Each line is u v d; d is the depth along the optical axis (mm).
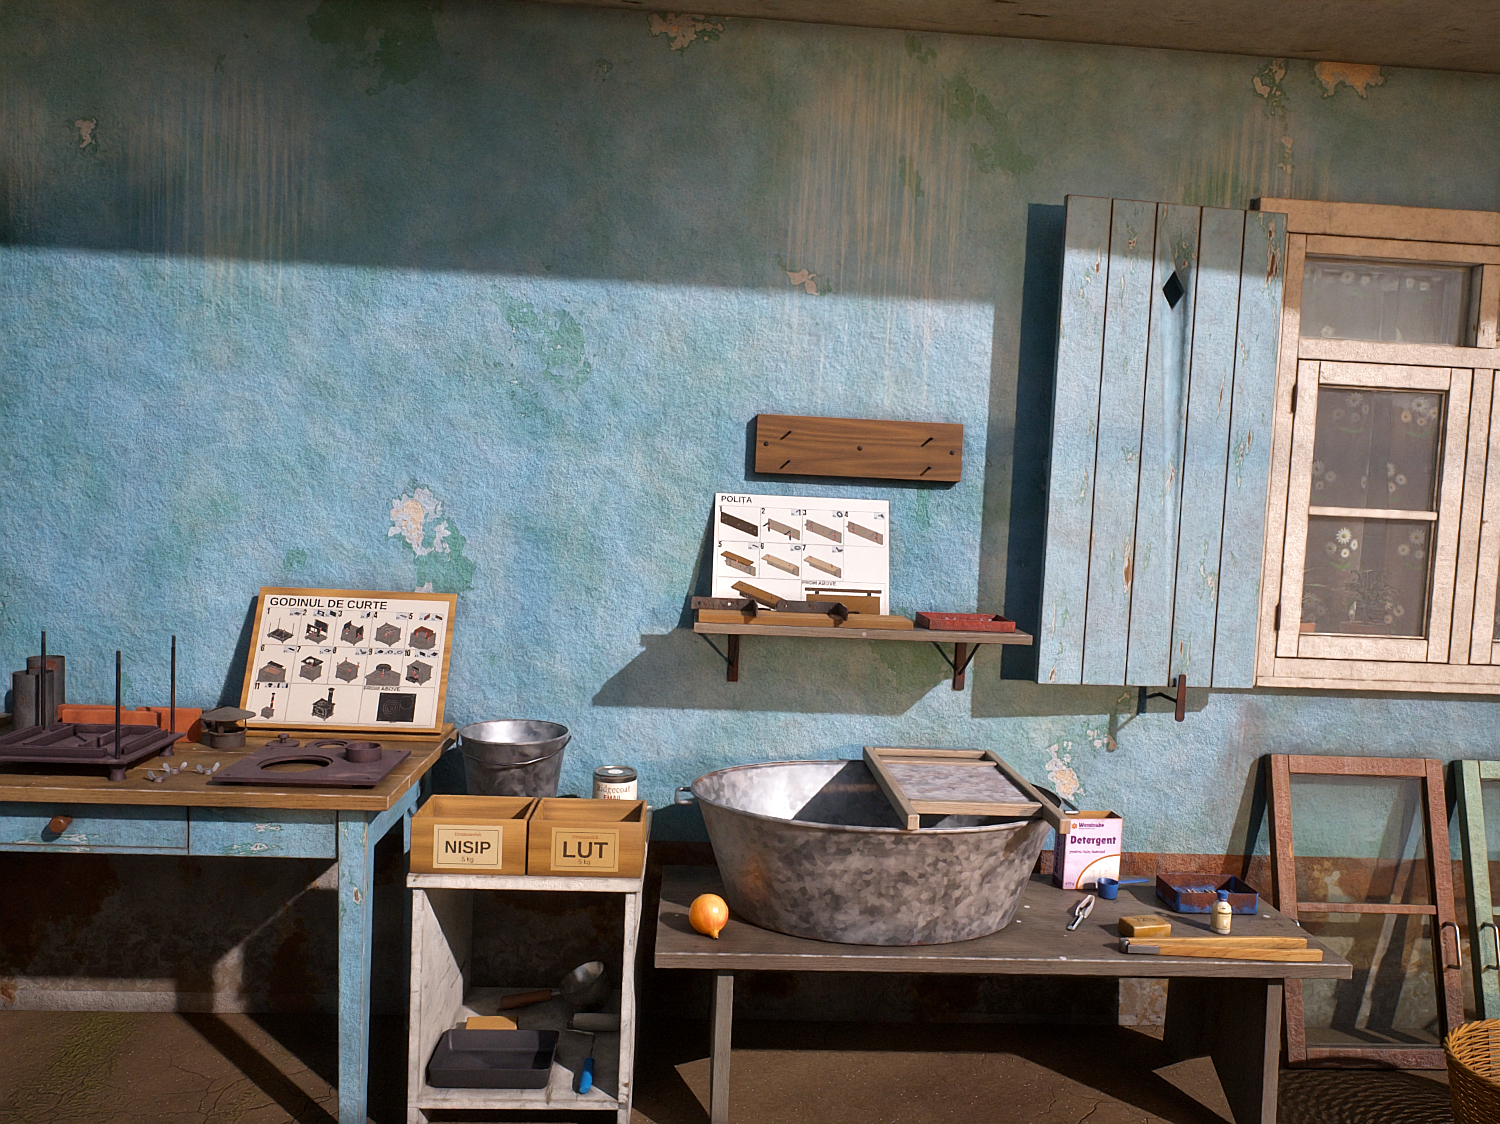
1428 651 2693
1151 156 2593
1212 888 2508
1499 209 2658
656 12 2500
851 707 2637
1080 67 2568
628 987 2105
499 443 2541
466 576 2557
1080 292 2483
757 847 2138
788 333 2568
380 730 2402
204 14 2438
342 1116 2055
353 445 2521
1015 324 2601
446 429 2531
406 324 2510
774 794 2511
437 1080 2127
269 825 2020
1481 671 2706
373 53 2467
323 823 2026
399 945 2607
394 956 2608
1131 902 2441
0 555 2488
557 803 2224
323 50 2459
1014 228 2585
